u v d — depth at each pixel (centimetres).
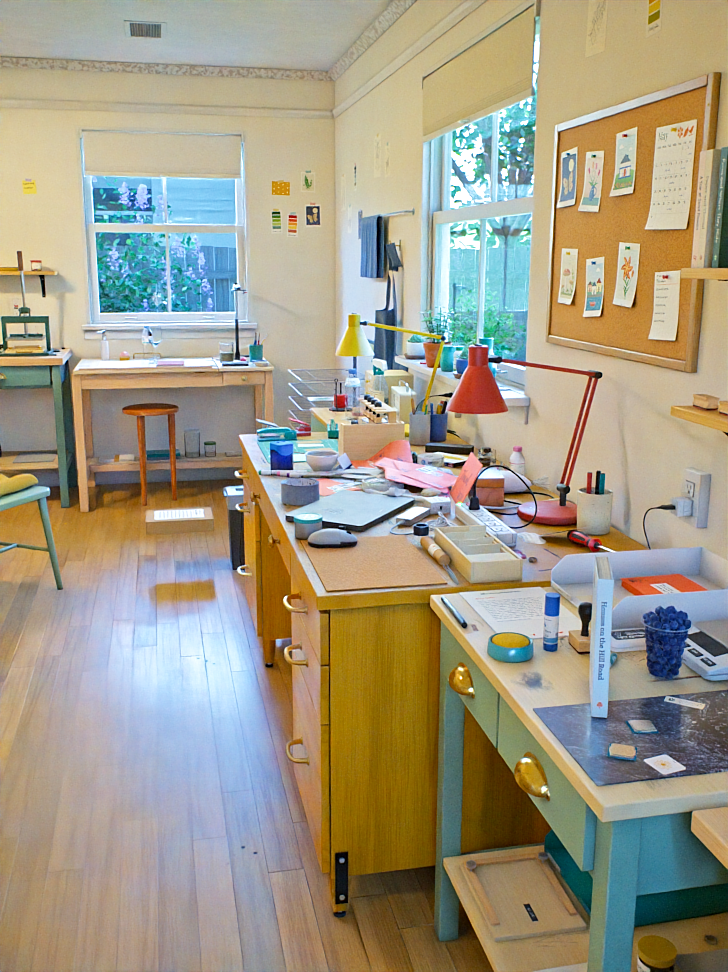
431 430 350.2
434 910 212.3
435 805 207.5
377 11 442.2
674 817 122.0
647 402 227.7
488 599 187.2
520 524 241.3
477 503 241.1
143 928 206.3
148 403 571.4
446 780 194.2
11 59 545.6
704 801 119.9
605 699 137.8
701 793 119.7
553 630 161.9
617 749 128.8
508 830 212.8
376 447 308.4
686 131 203.8
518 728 146.2
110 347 595.7
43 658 345.3
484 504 255.3
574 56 258.3
